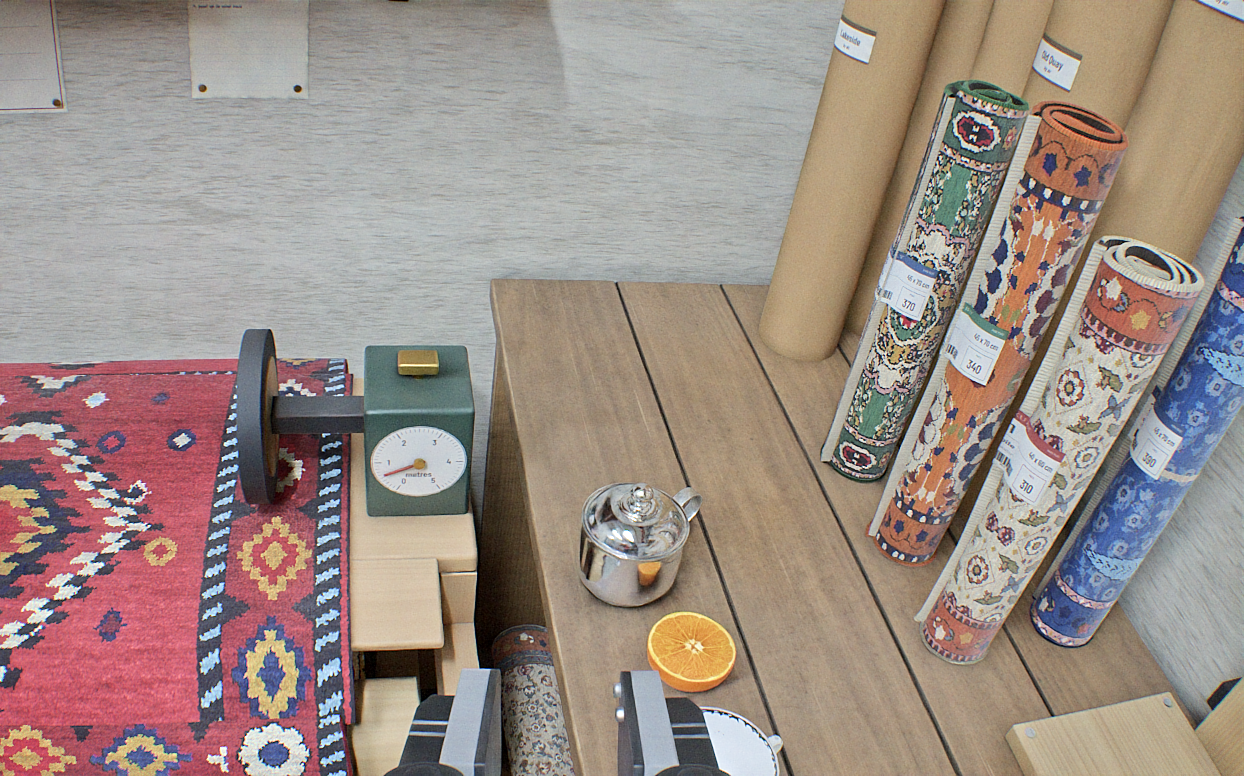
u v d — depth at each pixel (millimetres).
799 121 1174
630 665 775
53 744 704
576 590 830
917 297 864
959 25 982
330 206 1119
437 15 1003
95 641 732
